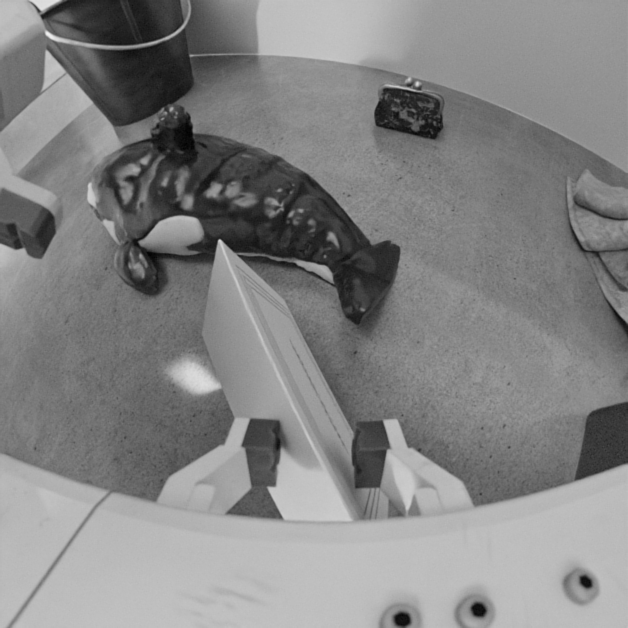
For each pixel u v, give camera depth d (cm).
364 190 32.8
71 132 52.1
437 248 29.1
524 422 21.7
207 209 24.3
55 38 23.8
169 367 26.3
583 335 24.0
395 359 25.1
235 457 7.9
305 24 43.7
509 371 23.6
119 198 26.5
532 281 26.8
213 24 50.0
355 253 25.0
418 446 22.1
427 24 34.3
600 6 18.4
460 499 6.1
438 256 28.7
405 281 27.9
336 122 38.9
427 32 35.7
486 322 25.6
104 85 36.6
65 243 35.0
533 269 27.3
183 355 26.7
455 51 36.3
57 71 59.0
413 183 32.9
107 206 27.6
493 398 22.9
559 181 32.4
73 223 36.5
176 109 20.4
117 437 23.8
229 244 26.1
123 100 41.0
